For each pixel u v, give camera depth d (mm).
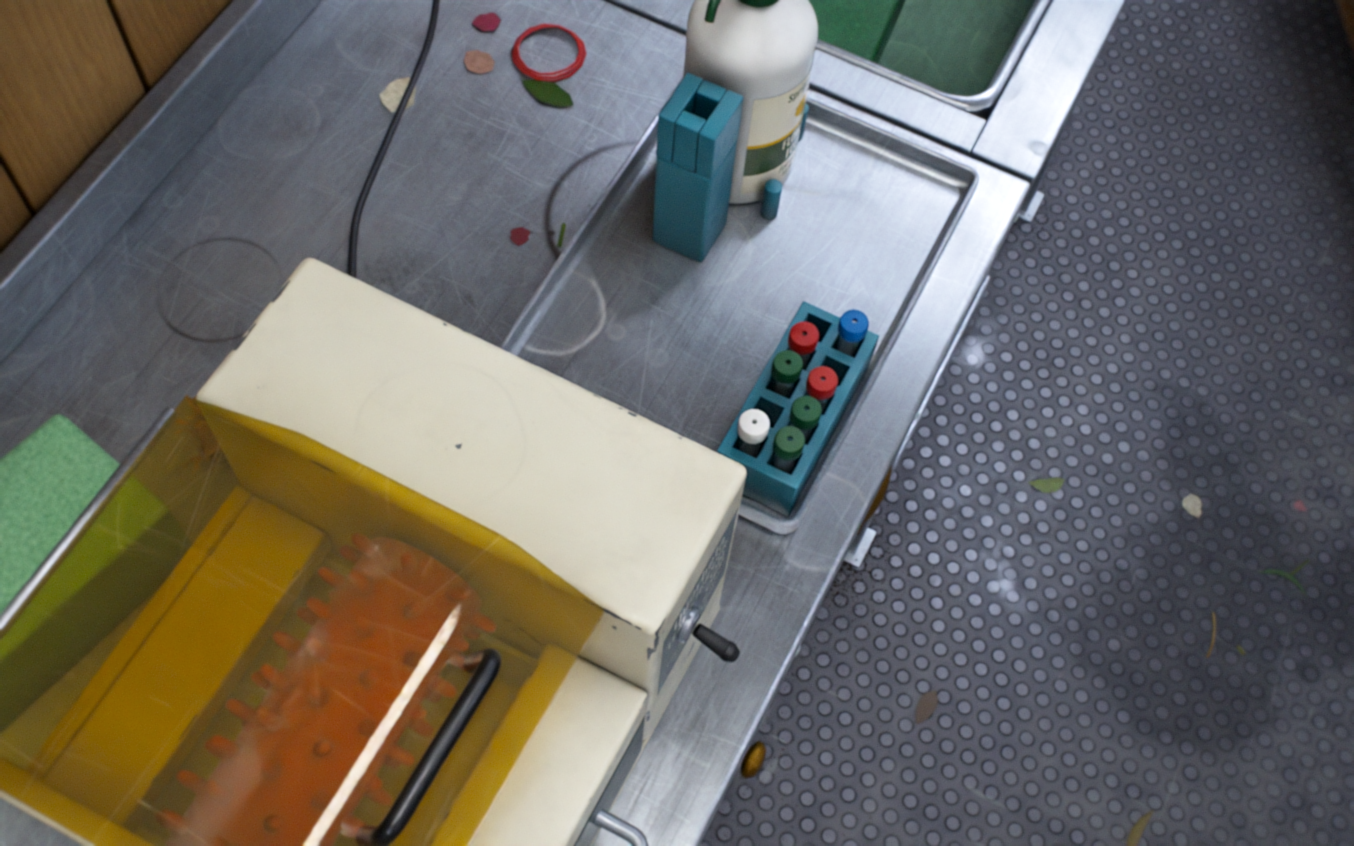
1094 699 1862
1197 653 1898
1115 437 2043
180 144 1103
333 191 1108
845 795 1788
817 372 959
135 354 1034
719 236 1101
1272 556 1969
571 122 1150
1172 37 2402
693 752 919
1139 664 1887
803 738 1819
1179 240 2209
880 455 1025
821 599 975
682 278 1081
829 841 1761
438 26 1190
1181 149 2292
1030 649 1889
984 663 1877
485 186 1117
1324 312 2160
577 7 1207
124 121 1055
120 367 1028
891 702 1847
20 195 1008
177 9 1062
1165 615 1921
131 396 1018
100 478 902
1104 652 1892
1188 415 2066
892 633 1890
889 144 1141
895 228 1112
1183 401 2076
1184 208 2238
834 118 1147
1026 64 1202
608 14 1205
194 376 1028
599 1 1212
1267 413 2074
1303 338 2136
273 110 1142
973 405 2056
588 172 1128
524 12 1202
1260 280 2181
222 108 1133
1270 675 1889
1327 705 1873
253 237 1085
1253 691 1877
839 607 1903
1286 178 2275
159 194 1099
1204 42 2401
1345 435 2063
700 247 1069
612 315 1063
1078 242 2198
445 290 1071
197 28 1094
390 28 1187
